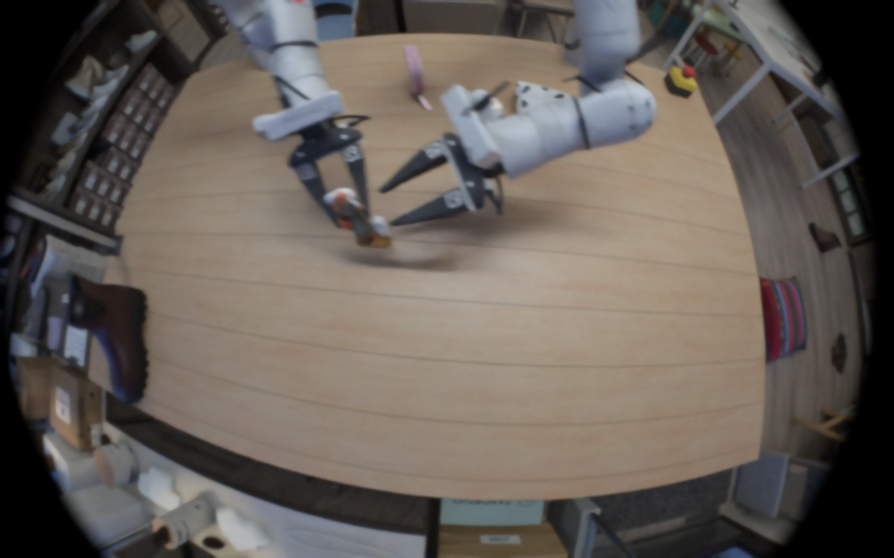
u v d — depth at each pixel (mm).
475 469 404
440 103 574
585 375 432
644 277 466
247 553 530
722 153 534
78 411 526
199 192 553
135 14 1003
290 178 543
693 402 404
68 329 621
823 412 897
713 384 409
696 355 425
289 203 528
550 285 470
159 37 1247
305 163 357
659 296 456
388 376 445
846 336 994
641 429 402
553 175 521
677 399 409
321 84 314
